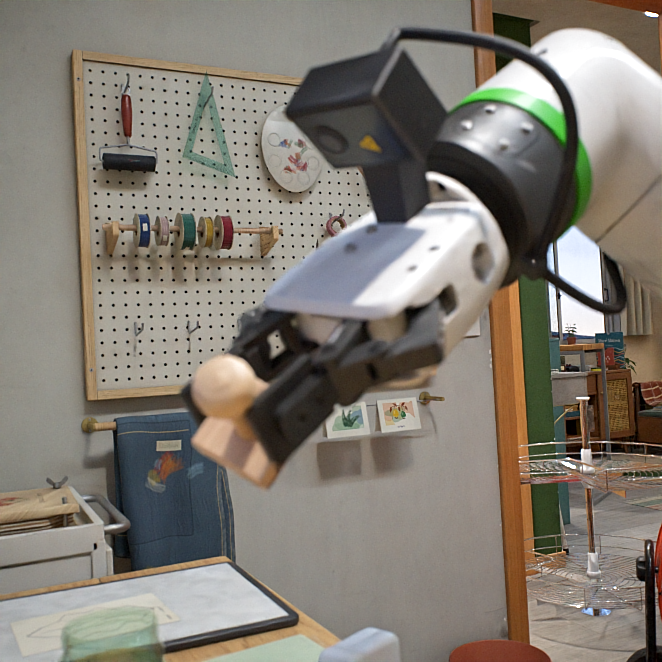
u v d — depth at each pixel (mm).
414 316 341
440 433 1843
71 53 1490
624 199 453
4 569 970
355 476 1734
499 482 1913
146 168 1486
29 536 982
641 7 2416
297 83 1685
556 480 2768
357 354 328
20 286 1437
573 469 2919
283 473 1656
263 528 1629
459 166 402
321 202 1703
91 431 1477
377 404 1680
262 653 666
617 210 459
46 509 1014
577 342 6829
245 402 302
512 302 3259
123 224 1505
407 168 379
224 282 1593
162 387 1518
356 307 341
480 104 426
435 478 1830
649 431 6225
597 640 2500
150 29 1574
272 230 1564
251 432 333
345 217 1729
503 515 1903
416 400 1817
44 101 1473
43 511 1013
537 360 3324
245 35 1667
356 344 345
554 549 3314
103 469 1488
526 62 363
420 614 1792
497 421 1911
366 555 1736
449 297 370
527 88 426
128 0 1556
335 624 1693
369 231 393
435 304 342
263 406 312
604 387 4906
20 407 1427
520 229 400
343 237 410
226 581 865
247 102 1636
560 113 417
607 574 2809
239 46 1660
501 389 1913
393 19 1842
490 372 1919
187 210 1565
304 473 1678
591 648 2438
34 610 798
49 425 1448
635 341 6999
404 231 380
